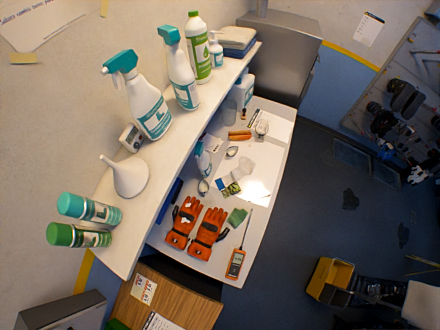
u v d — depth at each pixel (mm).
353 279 1218
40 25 86
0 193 109
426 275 990
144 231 332
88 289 372
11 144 120
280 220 1601
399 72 745
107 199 364
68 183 279
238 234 752
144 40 325
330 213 1598
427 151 1084
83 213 220
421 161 1258
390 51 689
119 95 352
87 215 229
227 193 823
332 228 1526
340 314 1077
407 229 1371
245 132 929
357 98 1346
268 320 1160
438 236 1192
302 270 1368
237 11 698
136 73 258
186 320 539
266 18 712
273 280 1349
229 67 577
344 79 1252
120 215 337
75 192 307
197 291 660
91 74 240
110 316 504
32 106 140
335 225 1537
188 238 746
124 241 321
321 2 689
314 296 1028
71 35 144
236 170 882
